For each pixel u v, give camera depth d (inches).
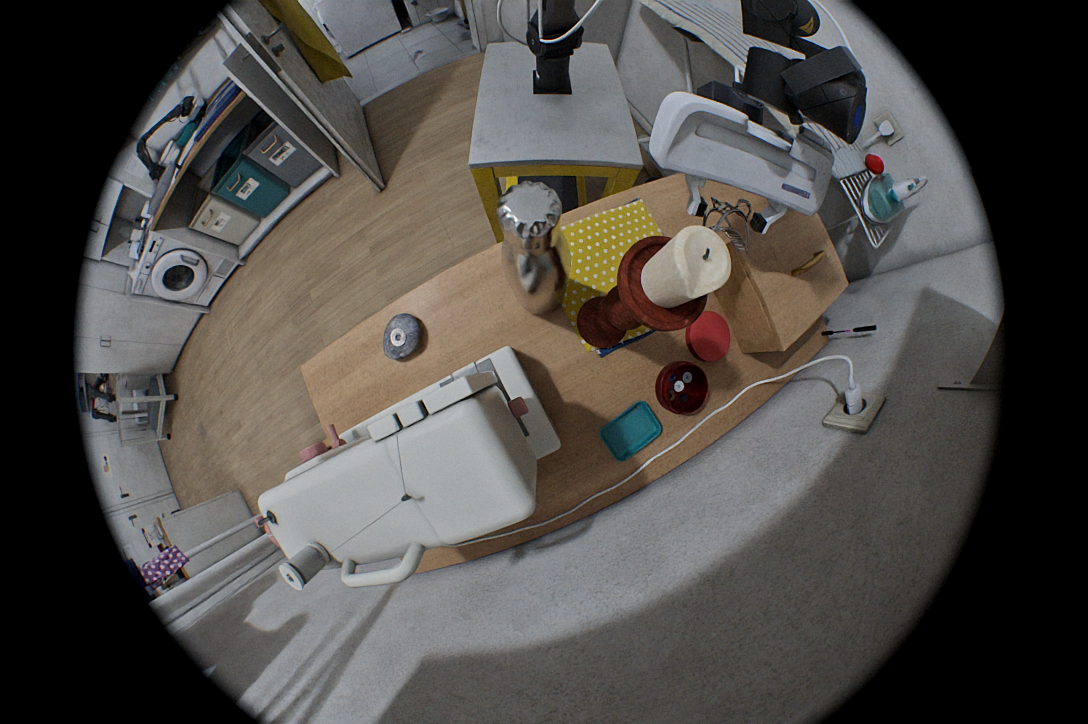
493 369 13.53
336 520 6.31
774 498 8.79
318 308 46.25
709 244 5.45
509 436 7.80
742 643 3.77
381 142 47.61
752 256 12.55
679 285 5.84
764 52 3.32
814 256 12.54
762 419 15.02
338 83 32.19
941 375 3.62
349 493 6.35
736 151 6.68
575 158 16.52
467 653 7.57
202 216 26.54
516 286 10.65
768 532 7.40
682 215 16.90
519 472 6.82
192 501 43.38
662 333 16.61
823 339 16.66
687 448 16.36
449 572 15.27
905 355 7.27
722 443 15.72
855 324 14.96
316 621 9.99
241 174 28.57
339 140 29.77
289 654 5.35
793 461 9.84
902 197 6.99
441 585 13.87
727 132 6.29
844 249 22.09
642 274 7.59
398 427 6.54
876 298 14.60
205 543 11.26
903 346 7.84
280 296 46.33
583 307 16.22
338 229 46.83
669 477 15.82
